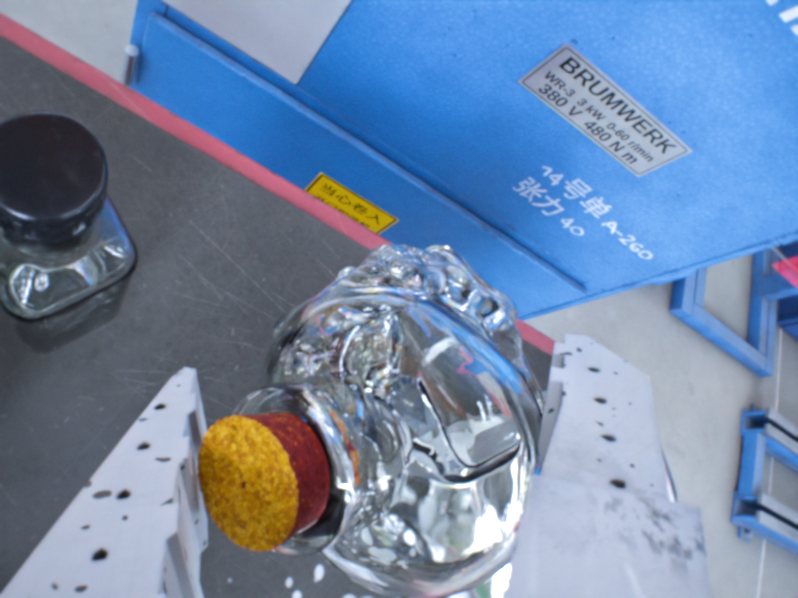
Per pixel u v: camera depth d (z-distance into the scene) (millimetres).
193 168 305
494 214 665
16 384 244
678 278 1740
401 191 663
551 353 398
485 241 697
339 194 710
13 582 59
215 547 268
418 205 677
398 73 523
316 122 603
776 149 453
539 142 541
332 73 549
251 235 312
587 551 53
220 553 268
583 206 601
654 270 656
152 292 281
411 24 470
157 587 60
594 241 647
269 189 327
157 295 282
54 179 136
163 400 93
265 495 79
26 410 244
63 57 288
